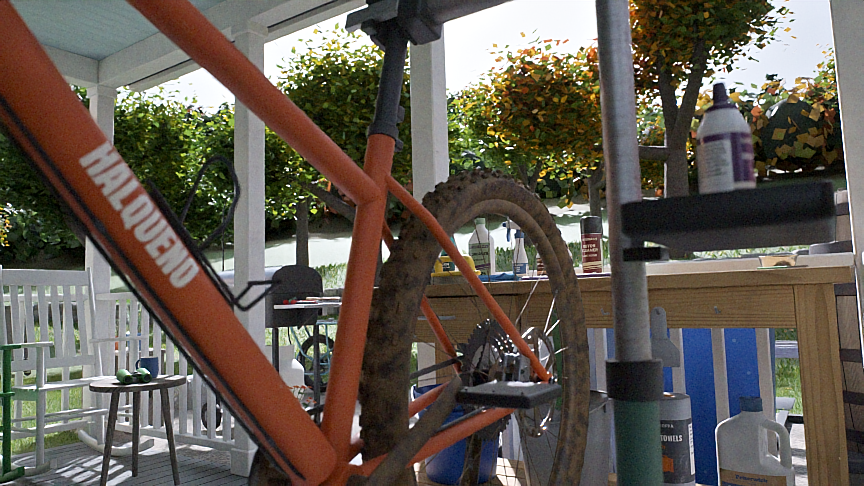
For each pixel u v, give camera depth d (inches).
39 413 110.10
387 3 32.66
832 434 45.31
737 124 20.40
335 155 27.42
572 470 47.43
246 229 115.51
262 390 22.59
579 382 50.48
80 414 116.04
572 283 49.93
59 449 135.82
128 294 138.33
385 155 30.62
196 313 20.58
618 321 25.38
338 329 28.04
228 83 23.41
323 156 27.02
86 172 17.87
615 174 25.75
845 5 63.51
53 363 128.69
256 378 22.38
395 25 33.03
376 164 30.33
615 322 25.57
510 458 83.88
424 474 73.21
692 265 71.18
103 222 18.55
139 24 132.76
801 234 21.39
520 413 37.26
